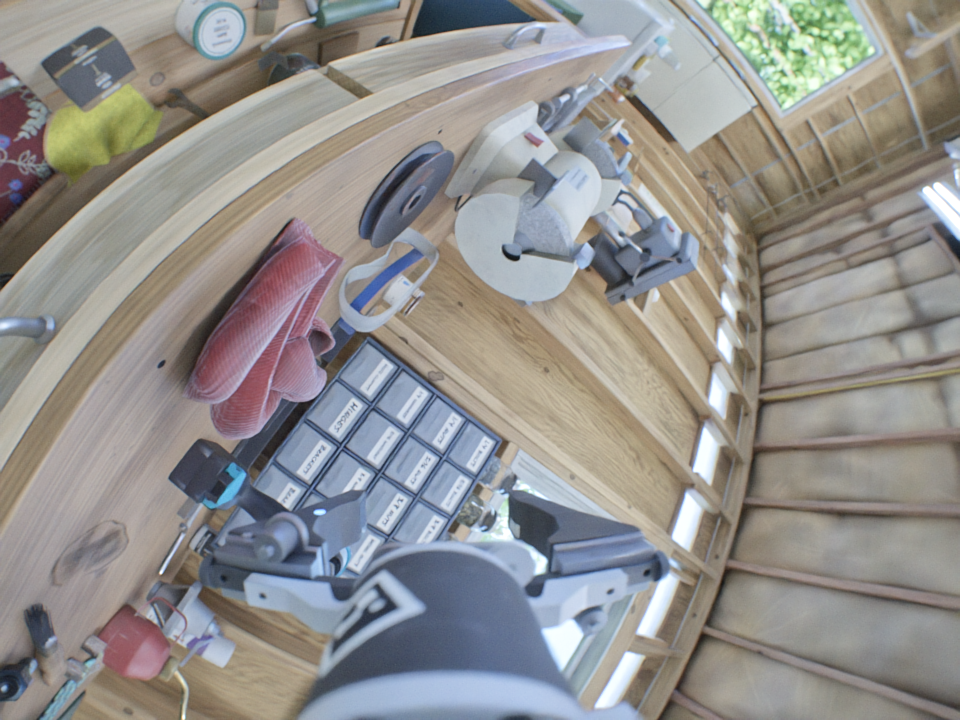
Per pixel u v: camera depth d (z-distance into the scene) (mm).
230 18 286
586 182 408
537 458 897
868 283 1296
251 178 135
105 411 102
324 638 631
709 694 867
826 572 838
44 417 74
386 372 600
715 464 1462
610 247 944
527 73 272
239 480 265
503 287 459
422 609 51
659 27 878
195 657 472
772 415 1627
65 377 81
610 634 910
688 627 1159
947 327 735
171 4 225
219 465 244
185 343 145
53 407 77
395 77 259
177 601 336
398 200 266
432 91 200
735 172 2376
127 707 299
